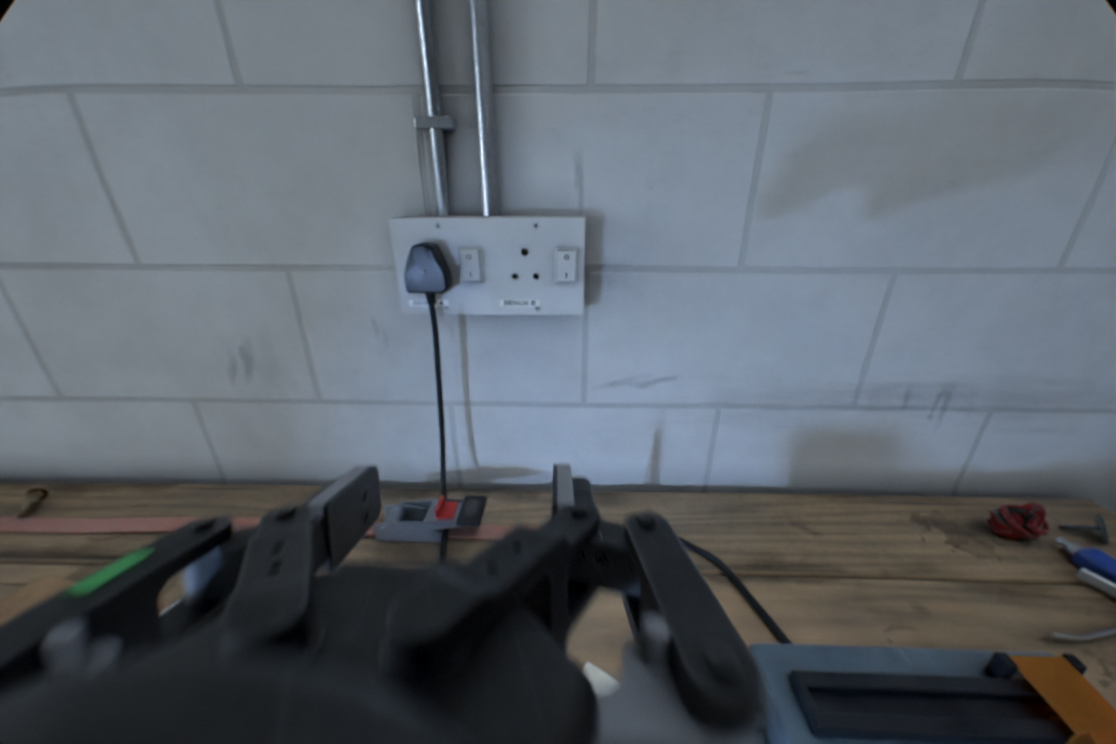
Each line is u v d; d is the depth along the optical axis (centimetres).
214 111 50.0
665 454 67.5
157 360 63.0
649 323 59.0
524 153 50.9
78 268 57.8
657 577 9.2
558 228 50.0
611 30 45.9
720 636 7.5
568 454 67.9
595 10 45.3
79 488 68.3
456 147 50.8
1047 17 44.7
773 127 49.2
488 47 45.5
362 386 63.9
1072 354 59.3
